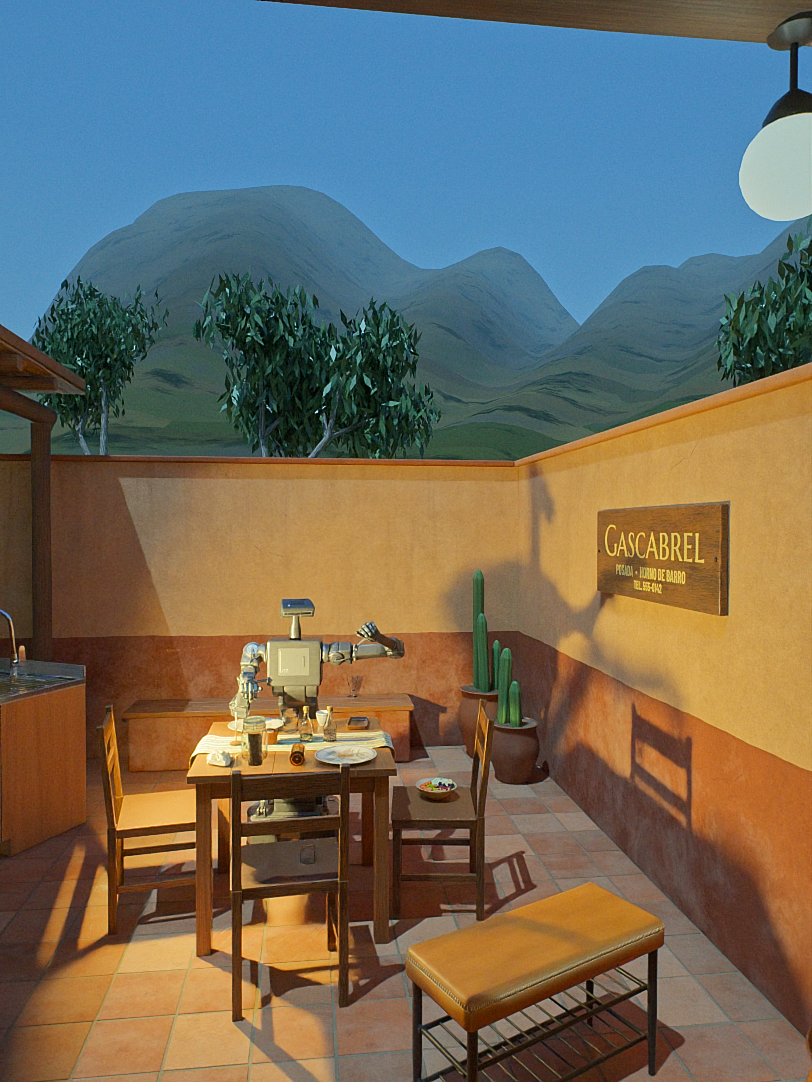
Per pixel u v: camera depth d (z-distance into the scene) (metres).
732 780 2.985
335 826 2.675
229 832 3.755
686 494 3.349
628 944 2.269
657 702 3.626
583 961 2.167
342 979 2.703
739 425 2.937
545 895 3.540
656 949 2.358
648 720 3.722
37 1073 2.377
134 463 5.653
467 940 2.233
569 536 4.848
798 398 2.584
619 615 4.070
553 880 3.697
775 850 2.711
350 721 3.801
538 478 5.500
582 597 4.619
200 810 3.018
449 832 4.275
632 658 3.907
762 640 2.789
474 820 3.295
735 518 2.965
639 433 3.823
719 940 3.080
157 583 5.690
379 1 1.069
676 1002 2.739
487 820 4.454
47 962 2.985
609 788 4.204
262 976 2.894
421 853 3.998
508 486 6.019
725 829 3.035
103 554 5.637
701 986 2.840
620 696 4.055
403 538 5.920
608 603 4.219
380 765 3.121
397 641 3.856
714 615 3.118
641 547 3.718
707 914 3.173
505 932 2.276
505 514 6.021
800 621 2.574
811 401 2.517
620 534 3.968
